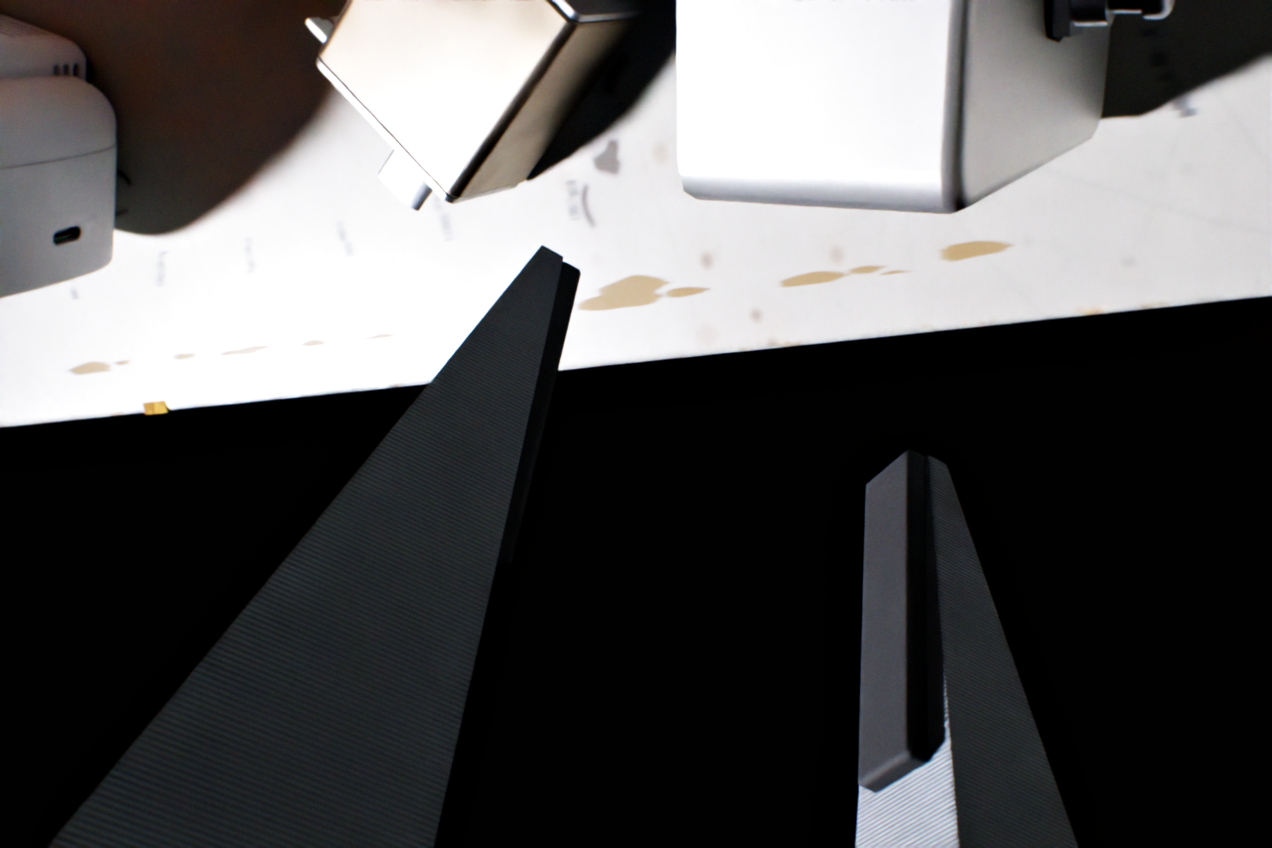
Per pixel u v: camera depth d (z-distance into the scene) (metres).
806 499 1.144
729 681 1.226
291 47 0.352
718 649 1.222
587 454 1.230
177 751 0.077
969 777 0.109
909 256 0.294
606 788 1.322
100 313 0.408
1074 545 1.053
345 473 1.364
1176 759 1.063
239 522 0.988
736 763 1.246
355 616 0.088
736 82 0.198
